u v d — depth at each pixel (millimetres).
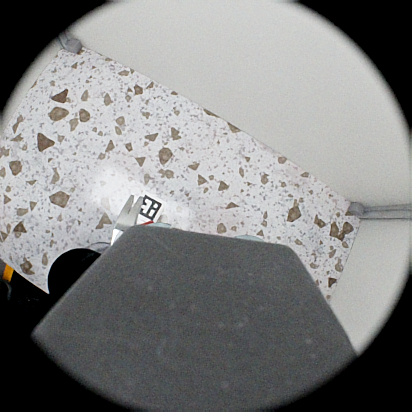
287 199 641
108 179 560
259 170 633
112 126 571
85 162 552
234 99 510
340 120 390
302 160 613
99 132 564
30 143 529
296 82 365
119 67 586
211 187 605
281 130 532
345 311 564
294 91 388
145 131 585
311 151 546
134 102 586
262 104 475
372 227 623
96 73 573
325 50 273
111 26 434
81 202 544
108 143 566
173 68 504
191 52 423
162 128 594
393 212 529
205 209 597
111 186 560
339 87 322
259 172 632
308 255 640
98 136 563
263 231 621
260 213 623
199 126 612
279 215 633
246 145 632
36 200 523
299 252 636
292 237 635
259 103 477
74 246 532
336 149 480
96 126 564
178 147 597
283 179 644
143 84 594
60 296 420
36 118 535
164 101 600
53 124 543
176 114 603
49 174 534
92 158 556
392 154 379
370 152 419
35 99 537
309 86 357
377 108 309
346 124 390
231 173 618
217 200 605
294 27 265
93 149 558
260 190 629
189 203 591
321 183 666
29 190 521
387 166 421
